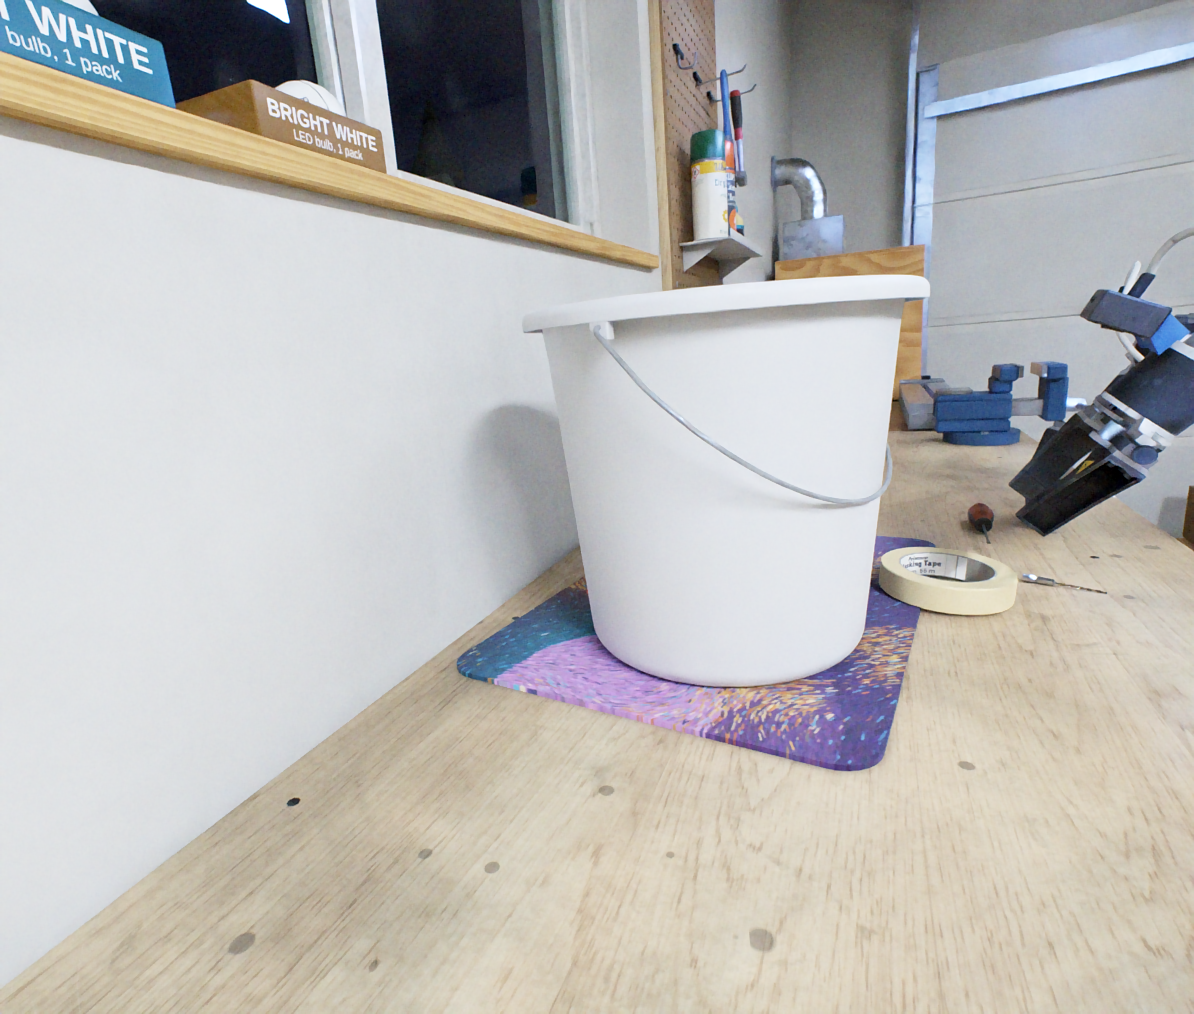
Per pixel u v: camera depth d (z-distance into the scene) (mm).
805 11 2996
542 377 803
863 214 3088
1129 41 2563
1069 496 509
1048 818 339
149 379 366
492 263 693
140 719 365
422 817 378
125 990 289
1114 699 436
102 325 343
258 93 416
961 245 2914
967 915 289
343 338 500
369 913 315
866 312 408
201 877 347
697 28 1361
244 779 427
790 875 316
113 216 347
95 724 344
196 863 358
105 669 348
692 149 1236
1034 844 324
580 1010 261
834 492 435
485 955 288
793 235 2505
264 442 436
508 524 734
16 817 315
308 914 318
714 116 1519
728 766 400
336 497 497
